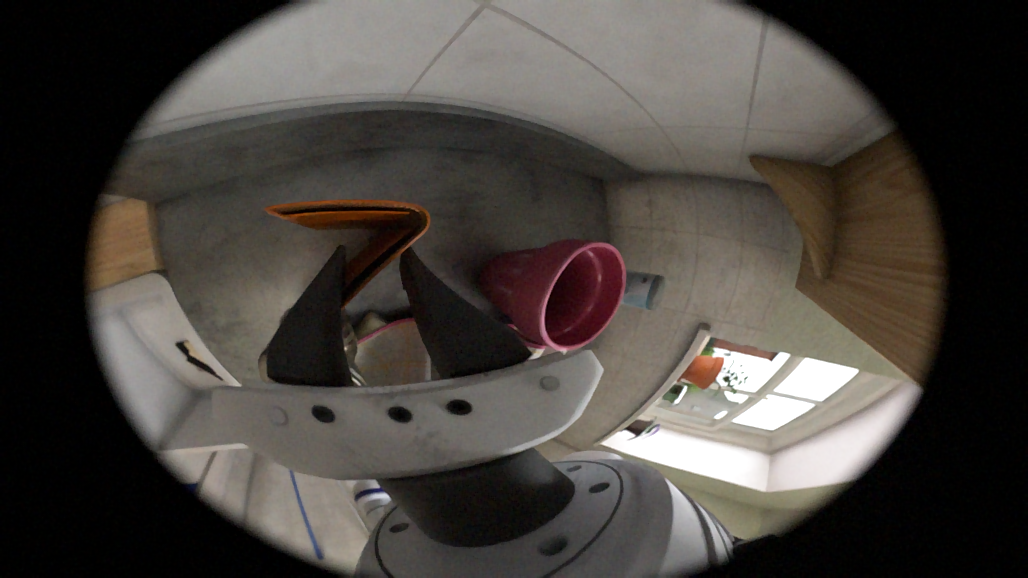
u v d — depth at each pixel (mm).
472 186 225
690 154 147
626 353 467
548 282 156
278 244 101
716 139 76
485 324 72
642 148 180
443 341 61
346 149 107
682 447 330
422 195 193
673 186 278
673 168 231
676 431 492
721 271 259
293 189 91
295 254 119
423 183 188
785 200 60
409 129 111
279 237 100
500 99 89
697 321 314
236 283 62
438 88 57
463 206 227
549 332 231
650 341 410
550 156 242
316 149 76
